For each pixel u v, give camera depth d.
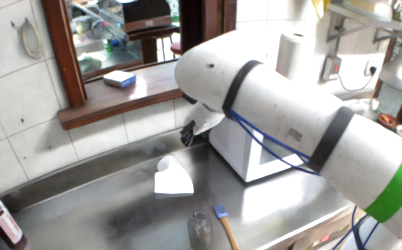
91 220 1.021
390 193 0.348
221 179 1.138
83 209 1.053
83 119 0.847
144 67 1.069
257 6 0.884
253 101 0.401
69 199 1.084
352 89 1.459
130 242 0.965
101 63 1.835
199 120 0.670
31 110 0.817
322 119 0.372
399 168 0.335
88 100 0.897
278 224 1.009
